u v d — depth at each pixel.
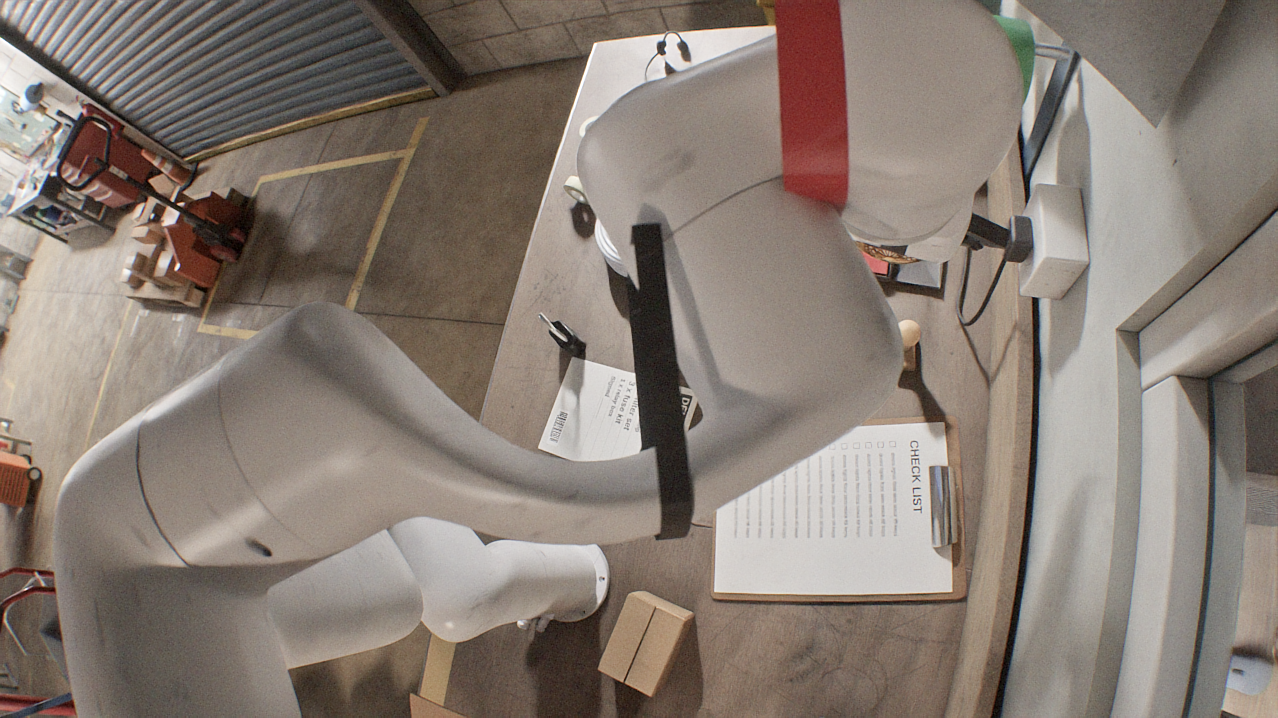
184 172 3.686
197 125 3.274
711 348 0.169
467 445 0.158
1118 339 0.346
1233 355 0.235
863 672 0.590
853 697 0.585
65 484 0.152
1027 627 0.434
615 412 0.808
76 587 0.133
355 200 2.665
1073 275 0.427
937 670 0.560
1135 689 0.251
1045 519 0.450
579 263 0.912
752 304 0.158
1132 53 0.220
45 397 4.007
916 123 0.135
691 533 0.720
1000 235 0.304
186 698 0.130
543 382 0.867
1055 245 0.418
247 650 0.157
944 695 0.547
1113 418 0.339
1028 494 0.512
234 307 2.831
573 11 2.125
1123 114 0.322
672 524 0.153
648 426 0.224
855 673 0.593
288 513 0.152
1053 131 0.489
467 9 2.192
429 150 2.562
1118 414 0.332
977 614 0.518
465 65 2.574
